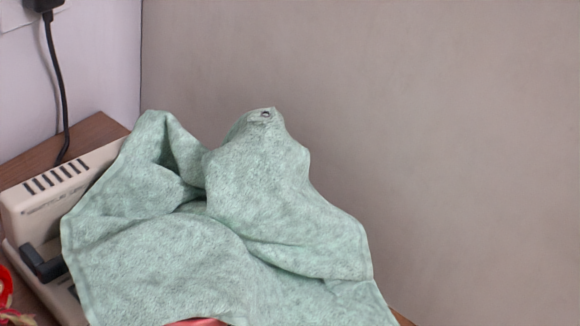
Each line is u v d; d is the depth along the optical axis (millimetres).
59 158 702
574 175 527
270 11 640
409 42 561
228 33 690
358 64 606
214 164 542
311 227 581
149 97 833
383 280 729
